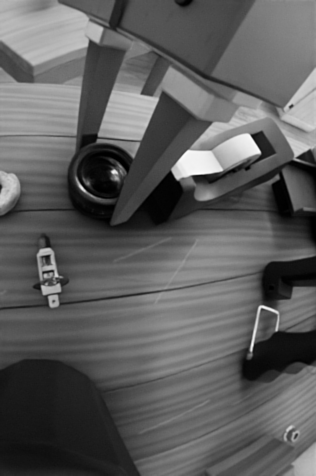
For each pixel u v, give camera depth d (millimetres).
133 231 179
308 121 2187
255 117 1928
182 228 198
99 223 170
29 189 154
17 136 159
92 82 114
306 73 66
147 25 50
